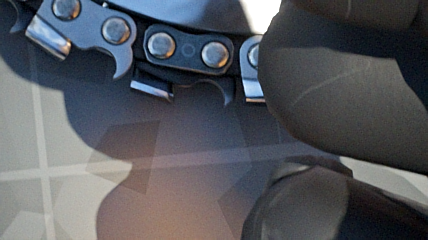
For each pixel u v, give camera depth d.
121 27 0.153
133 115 0.159
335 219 0.110
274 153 0.160
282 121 0.105
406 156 0.102
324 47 0.099
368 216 0.110
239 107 0.161
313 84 0.100
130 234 0.156
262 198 0.115
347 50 0.099
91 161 0.157
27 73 0.159
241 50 0.155
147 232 0.156
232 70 0.155
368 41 0.099
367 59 0.098
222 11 0.154
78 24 0.153
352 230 0.109
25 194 0.155
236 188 0.159
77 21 0.153
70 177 0.156
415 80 0.098
